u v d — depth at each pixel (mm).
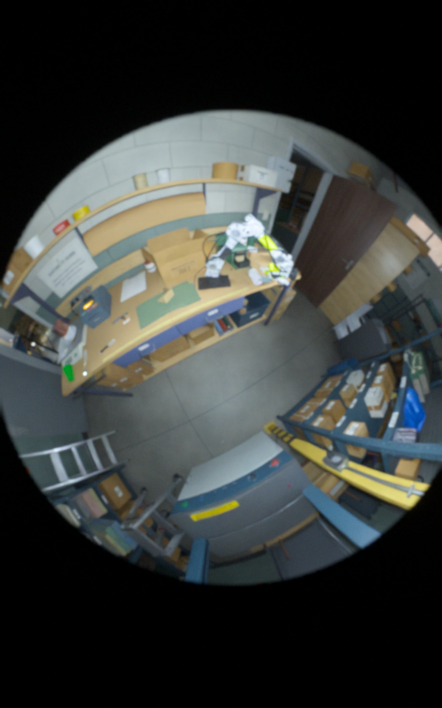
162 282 717
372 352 982
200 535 210
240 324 1366
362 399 543
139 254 643
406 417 185
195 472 773
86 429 825
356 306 1317
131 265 672
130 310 618
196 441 1102
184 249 542
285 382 1421
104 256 485
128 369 848
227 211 696
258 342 1595
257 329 1667
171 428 1127
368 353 1042
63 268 283
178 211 424
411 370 291
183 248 530
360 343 1167
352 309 1402
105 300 551
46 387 458
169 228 630
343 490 470
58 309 401
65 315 486
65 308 455
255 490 390
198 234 619
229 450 996
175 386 1312
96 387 1147
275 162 269
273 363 1503
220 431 1169
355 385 837
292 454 1081
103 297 531
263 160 282
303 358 1558
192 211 461
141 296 664
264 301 1342
